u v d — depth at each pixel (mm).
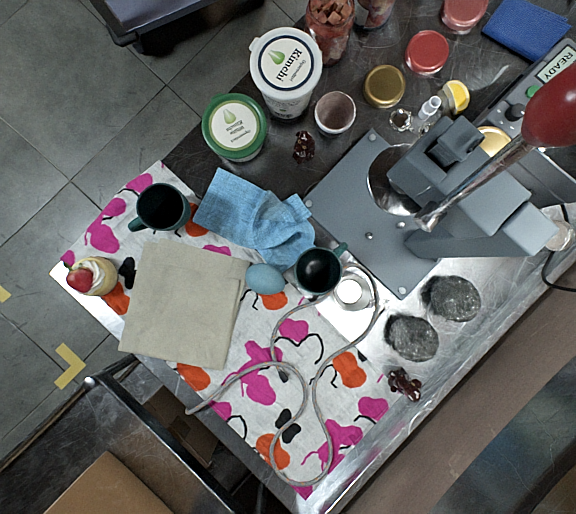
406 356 653
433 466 583
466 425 593
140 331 704
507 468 175
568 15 729
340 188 707
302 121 723
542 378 548
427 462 600
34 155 1601
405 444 679
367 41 729
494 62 727
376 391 704
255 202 714
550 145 186
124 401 717
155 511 698
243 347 707
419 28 730
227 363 706
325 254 676
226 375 705
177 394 705
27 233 1588
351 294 710
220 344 702
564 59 612
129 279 712
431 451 611
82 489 635
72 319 1575
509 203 381
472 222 386
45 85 1611
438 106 666
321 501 684
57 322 1575
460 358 675
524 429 182
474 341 682
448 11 719
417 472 601
